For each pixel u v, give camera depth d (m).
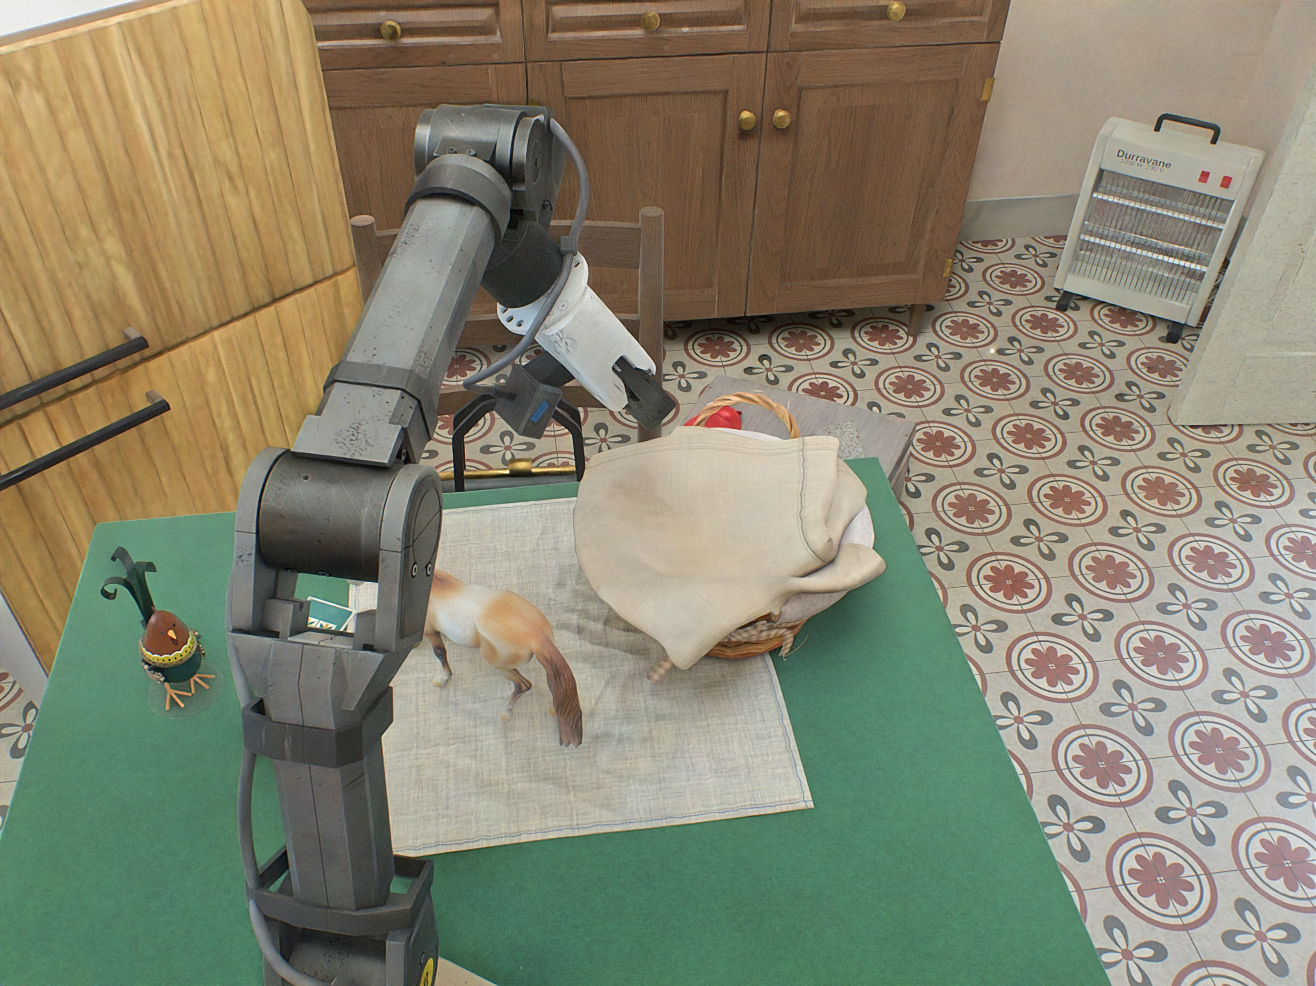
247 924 0.825
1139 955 1.595
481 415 1.227
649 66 2.116
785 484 0.984
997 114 2.793
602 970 0.804
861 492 1.021
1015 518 2.241
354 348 0.588
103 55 1.148
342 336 1.550
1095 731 1.871
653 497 1.017
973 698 0.985
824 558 0.932
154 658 0.919
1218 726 1.883
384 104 2.092
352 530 0.530
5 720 1.852
